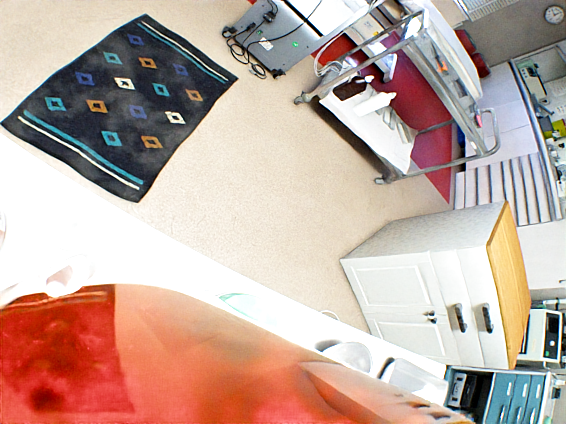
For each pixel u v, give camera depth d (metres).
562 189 2.061
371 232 1.868
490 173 2.717
